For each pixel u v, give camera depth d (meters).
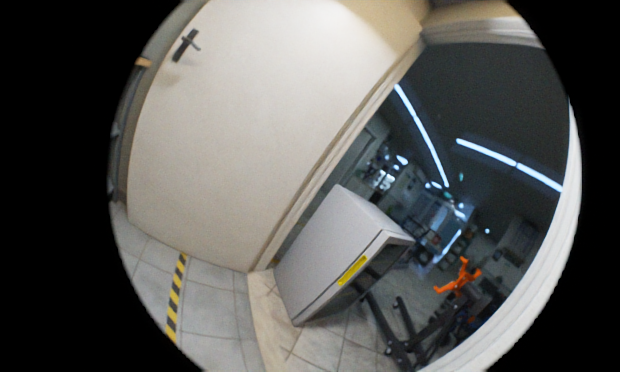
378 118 3.938
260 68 0.479
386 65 0.698
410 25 0.635
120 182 0.295
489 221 4.300
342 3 0.464
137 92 0.249
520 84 0.713
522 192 1.738
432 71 1.554
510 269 1.936
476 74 1.089
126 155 0.301
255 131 0.574
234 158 0.572
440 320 0.731
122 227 0.257
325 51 0.555
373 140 4.196
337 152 0.840
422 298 1.948
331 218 0.843
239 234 0.706
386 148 6.884
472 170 2.851
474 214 4.423
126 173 0.320
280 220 0.842
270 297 0.787
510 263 2.003
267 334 0.531
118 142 0.228
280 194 0.735
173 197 0.468
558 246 0.085
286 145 0.659
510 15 0.218
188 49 0.290
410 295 1.872
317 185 0.866
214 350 0.264
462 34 0.509
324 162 0.814
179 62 0.293
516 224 2.261
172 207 0.475
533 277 0.114
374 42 0.617
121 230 0.242
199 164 0.500
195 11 0.248
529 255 1.697
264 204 0.715
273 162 0.661
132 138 0.308
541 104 0.619
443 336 0.652
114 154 0.221
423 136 3.405
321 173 0.847
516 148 1.326
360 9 0.506
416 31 0.667
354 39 0.575
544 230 1.538
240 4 0.301
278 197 0.736
